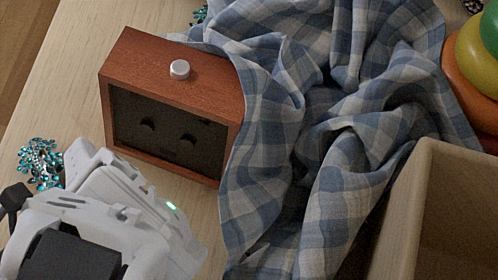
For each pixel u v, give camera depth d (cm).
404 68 49.2
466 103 49.7
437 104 50.1
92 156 38.1
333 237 44.8
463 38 49.7
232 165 48.0
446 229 46.8
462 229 46.1
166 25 63.3
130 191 32.8
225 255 50.6
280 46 54.3
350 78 54.3
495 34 46.4
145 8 64.6
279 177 50.5
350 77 54.2
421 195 39.0
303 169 52.9
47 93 59.5
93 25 63.6
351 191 45.0
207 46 48.4
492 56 48.0
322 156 50.4
